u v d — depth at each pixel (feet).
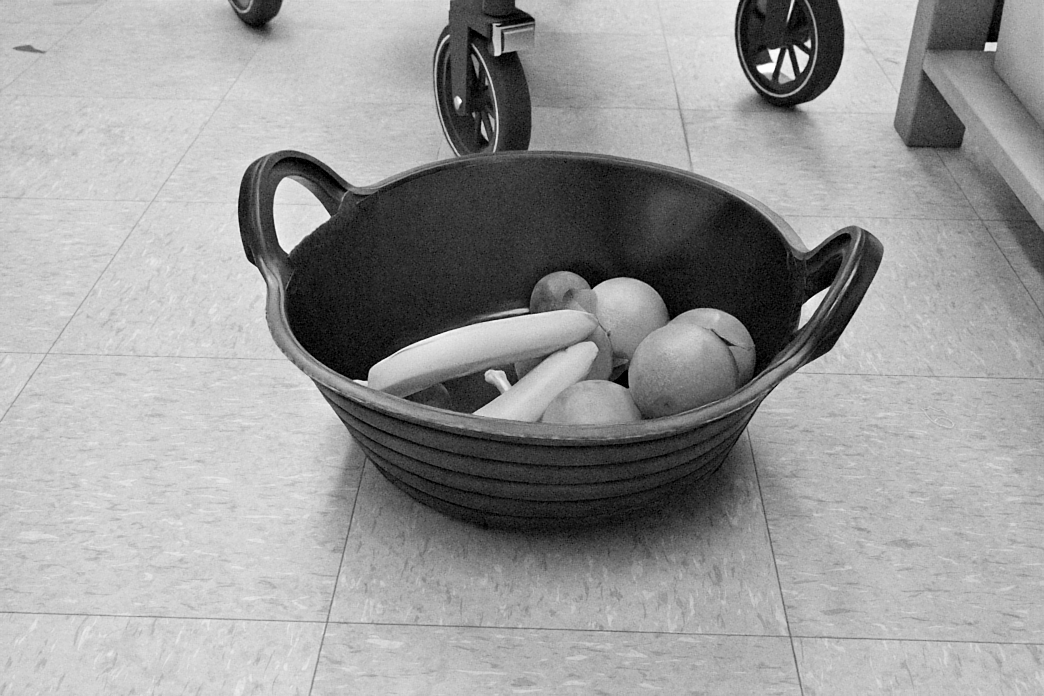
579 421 2.604
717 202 3.193
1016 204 4.184
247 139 4.615
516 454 2.342
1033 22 3.790
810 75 4.709
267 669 2.347
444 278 3.356
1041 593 2.547
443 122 4.401
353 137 4.642
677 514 2.755
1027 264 3.807
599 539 2.680
